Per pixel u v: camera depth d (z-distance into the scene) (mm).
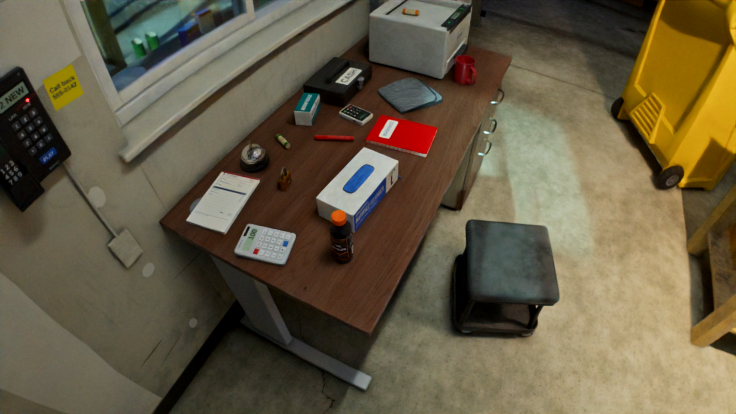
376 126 1321
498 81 1576
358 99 1456
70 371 850
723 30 1512
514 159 2368
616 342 1566
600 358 1520
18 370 684
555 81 3052
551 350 1558
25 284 680
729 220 1620
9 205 606
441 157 1243
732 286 1485
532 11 4173
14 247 637
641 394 1395
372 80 1550
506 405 1408
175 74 1029
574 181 2252
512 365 1520
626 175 2305
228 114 1186
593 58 3422
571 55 3422
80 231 803
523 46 3475
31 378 724
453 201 2018
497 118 2651
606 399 1396
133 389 1119
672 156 2049
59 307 786
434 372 1507
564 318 1658
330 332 1618
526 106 2771
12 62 523
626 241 1949
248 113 1277
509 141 2485
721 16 1505
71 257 794
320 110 1406
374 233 1038
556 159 2381
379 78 1562
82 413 911
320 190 1139
